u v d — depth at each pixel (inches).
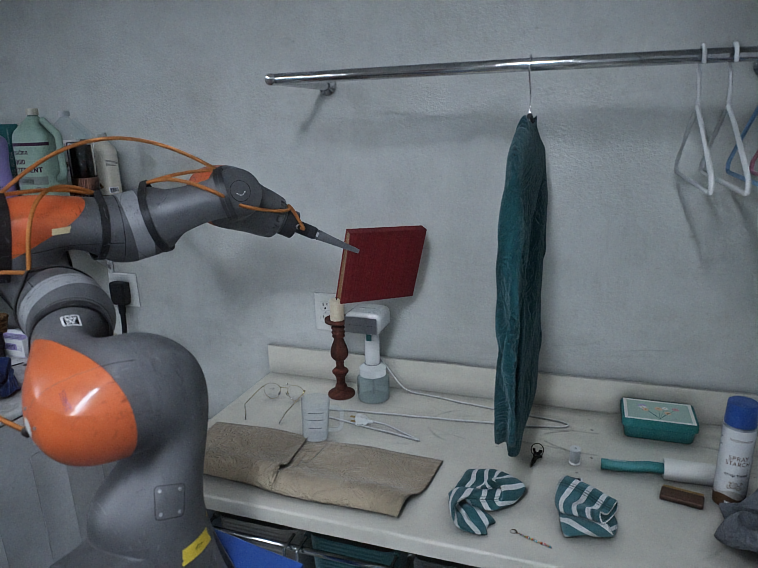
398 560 51.83
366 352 62.80
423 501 46.60
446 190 59.69
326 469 50.45
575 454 50.47
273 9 60.62
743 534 37.03
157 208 43.97
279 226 49.85
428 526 43.66
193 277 73.02
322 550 53.37
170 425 32.12
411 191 60.93
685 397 56.65
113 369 30.23
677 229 53.57
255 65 62.91
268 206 48.80
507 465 51.12
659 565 38.95
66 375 29.64
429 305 63.61
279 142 64.37
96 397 29.27
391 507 44.77
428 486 48.52
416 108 58.50
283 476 48.07
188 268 72.91
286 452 53.48
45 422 28.66
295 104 62.59
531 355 52.80
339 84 60.43
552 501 46.05
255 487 49.05
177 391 32.06
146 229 43.65
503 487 44.92
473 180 58.53
